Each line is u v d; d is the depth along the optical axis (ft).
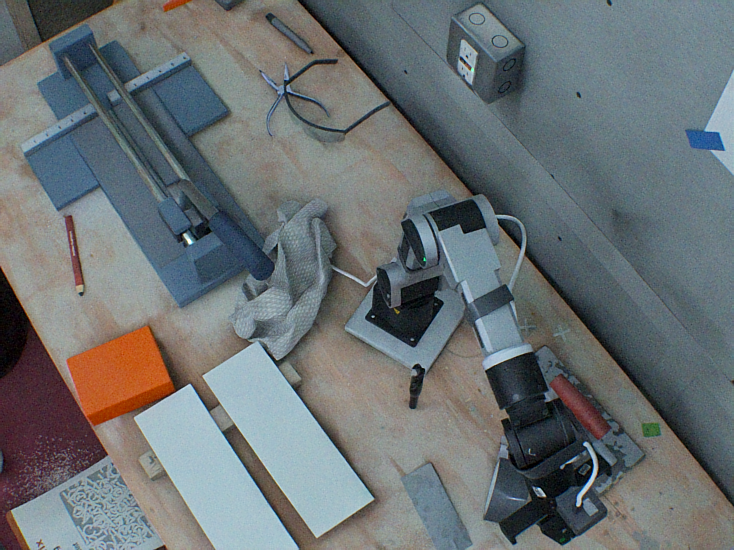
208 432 4.697
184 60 5.617
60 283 5.141
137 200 5.248
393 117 5.624
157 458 4.660
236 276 5.167
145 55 5.829
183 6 6.008
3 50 7.858
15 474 7.246
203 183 5.297
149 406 4.843
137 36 5.899
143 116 5.204
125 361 4.772
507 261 5.219
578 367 4.954
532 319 5.071
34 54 5.846
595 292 5.056
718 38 3.202
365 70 6.081
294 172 5.453
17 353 7.530
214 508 4.530
